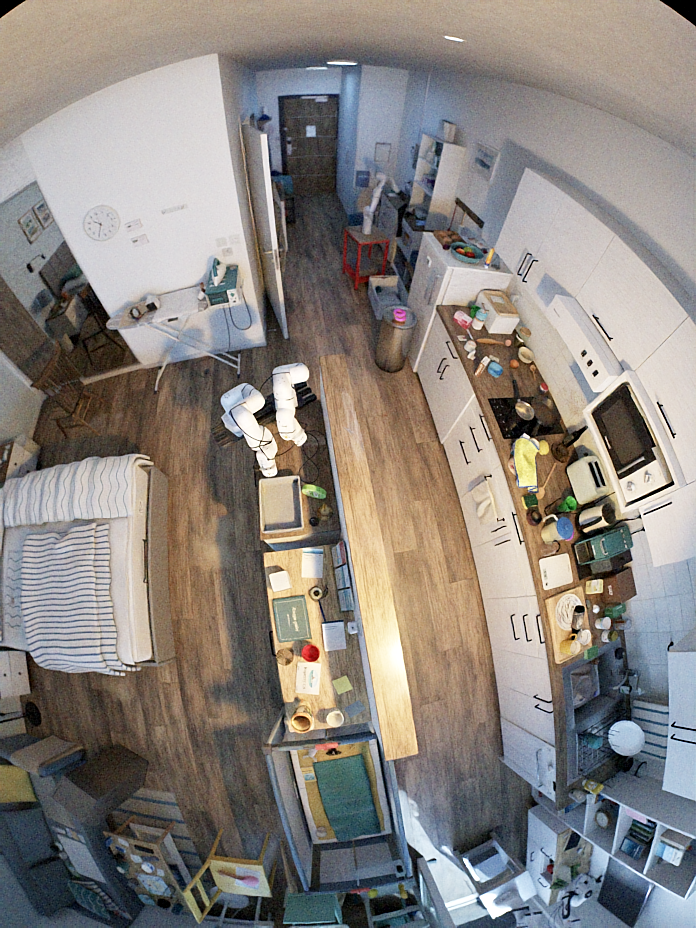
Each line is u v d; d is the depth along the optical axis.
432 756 1.787
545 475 1.666
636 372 0.933
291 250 3.814
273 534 1.595
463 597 2.259
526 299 1.886
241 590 2.226
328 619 1.490
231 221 1.771
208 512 2.431
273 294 2.869
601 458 1.522
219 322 2.671
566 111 0.730
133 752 1.637
